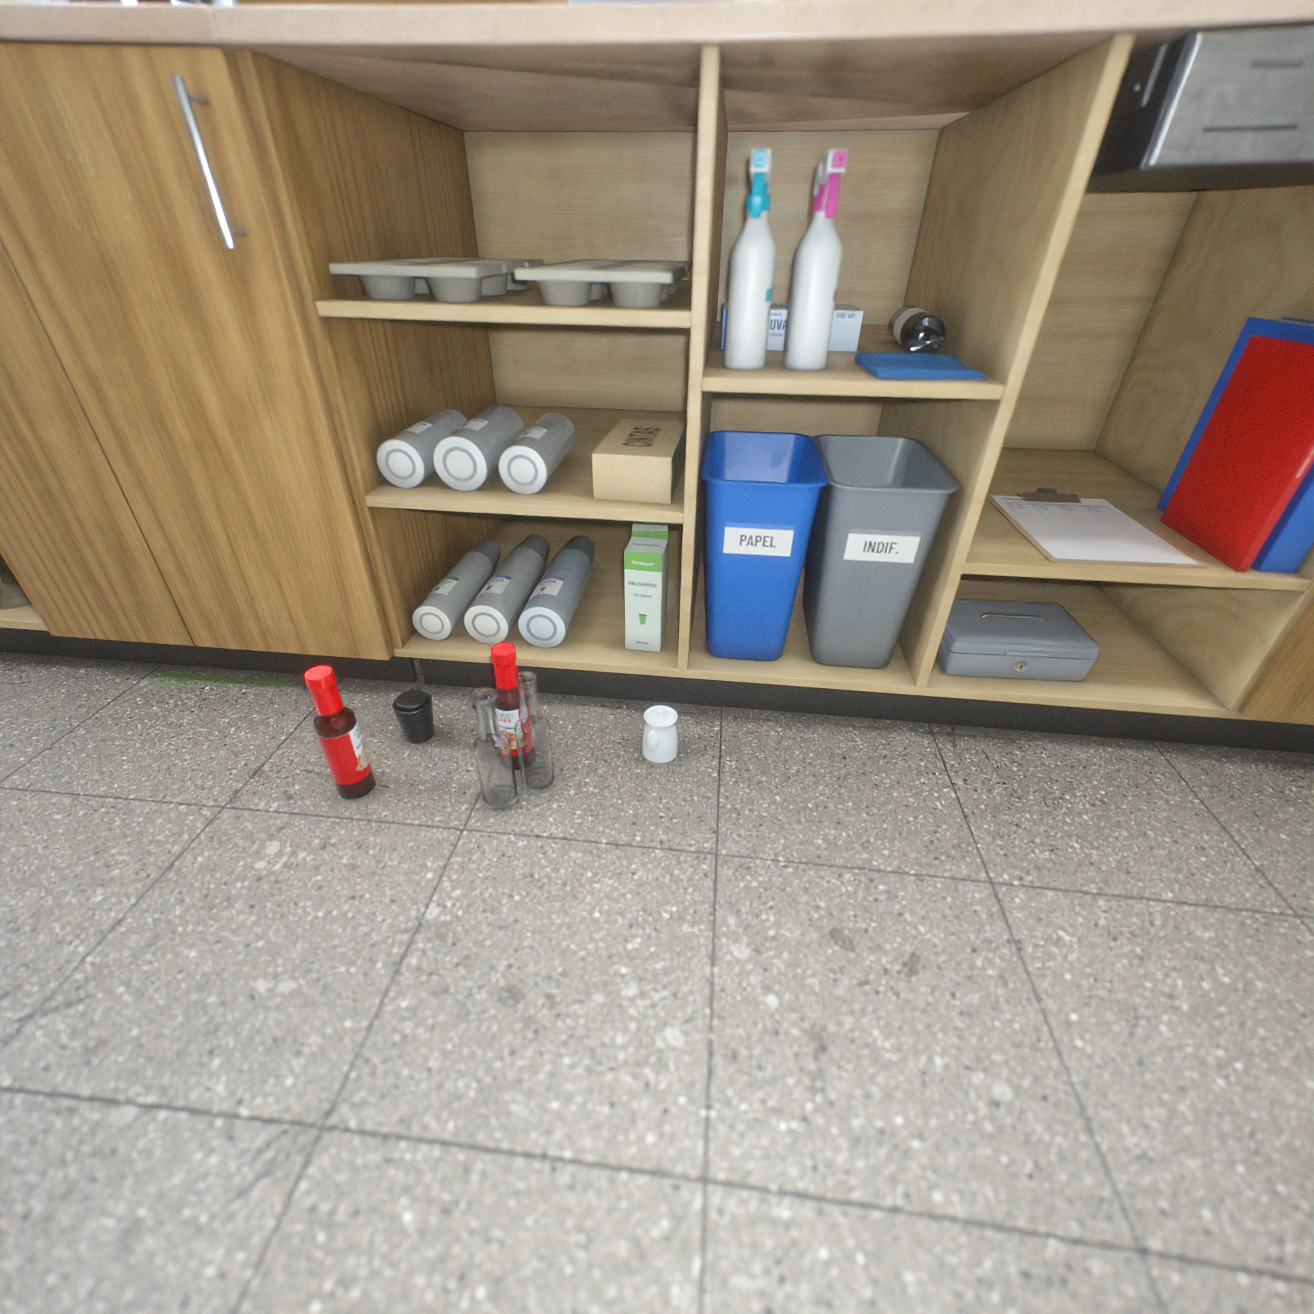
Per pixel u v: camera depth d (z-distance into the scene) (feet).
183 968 2.679
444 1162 2.131
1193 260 4.143
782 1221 2.015
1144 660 3.992
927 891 3.019
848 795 3.529
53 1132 2.208
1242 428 3.262
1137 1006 2.590
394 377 3.705
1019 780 3.645
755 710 4.153
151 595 3.928
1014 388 2.827
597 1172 2.111
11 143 2.717
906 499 3.227
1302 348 2.971
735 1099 2.289
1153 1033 2.505
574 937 2.801
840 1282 1.905
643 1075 2.349
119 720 4.012
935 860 3.169
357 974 2.657
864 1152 2.166
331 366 3.118
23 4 2.460
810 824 3.352
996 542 3.520
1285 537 3.127
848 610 3.647
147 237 2.845
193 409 3.249
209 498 3.516
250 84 2.558
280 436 3.273
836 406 5.082
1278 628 3.318
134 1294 1.883
